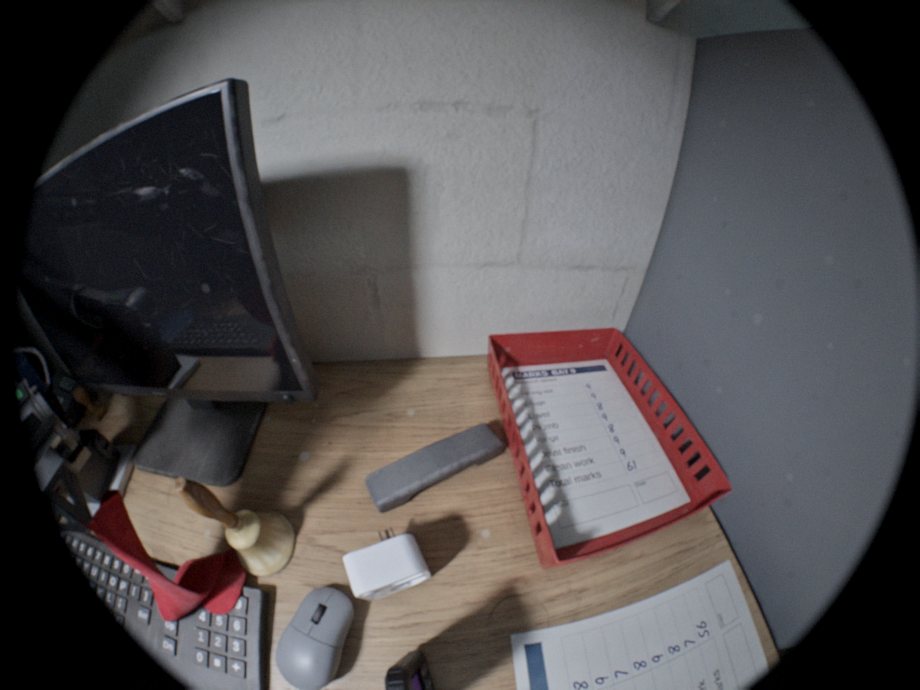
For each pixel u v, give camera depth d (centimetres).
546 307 49.6
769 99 17.3
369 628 18.5
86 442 18.3
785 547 16.6
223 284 20.3
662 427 37.9
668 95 29.4
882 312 10.2
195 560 18.0
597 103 30.4
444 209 37.5
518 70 27.4
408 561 19.7
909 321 7.4
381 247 39.3
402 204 36.2
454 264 42.6
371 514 28.9
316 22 20.2
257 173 17.6
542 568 24.6
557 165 35.5
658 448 36.1
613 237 43.1
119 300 18.0
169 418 32.6
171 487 25.1
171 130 12.0
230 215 17.2
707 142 28.8
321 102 26.5
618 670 14.3
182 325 21.6
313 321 44.6
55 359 34.6
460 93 28.7
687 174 34.2
